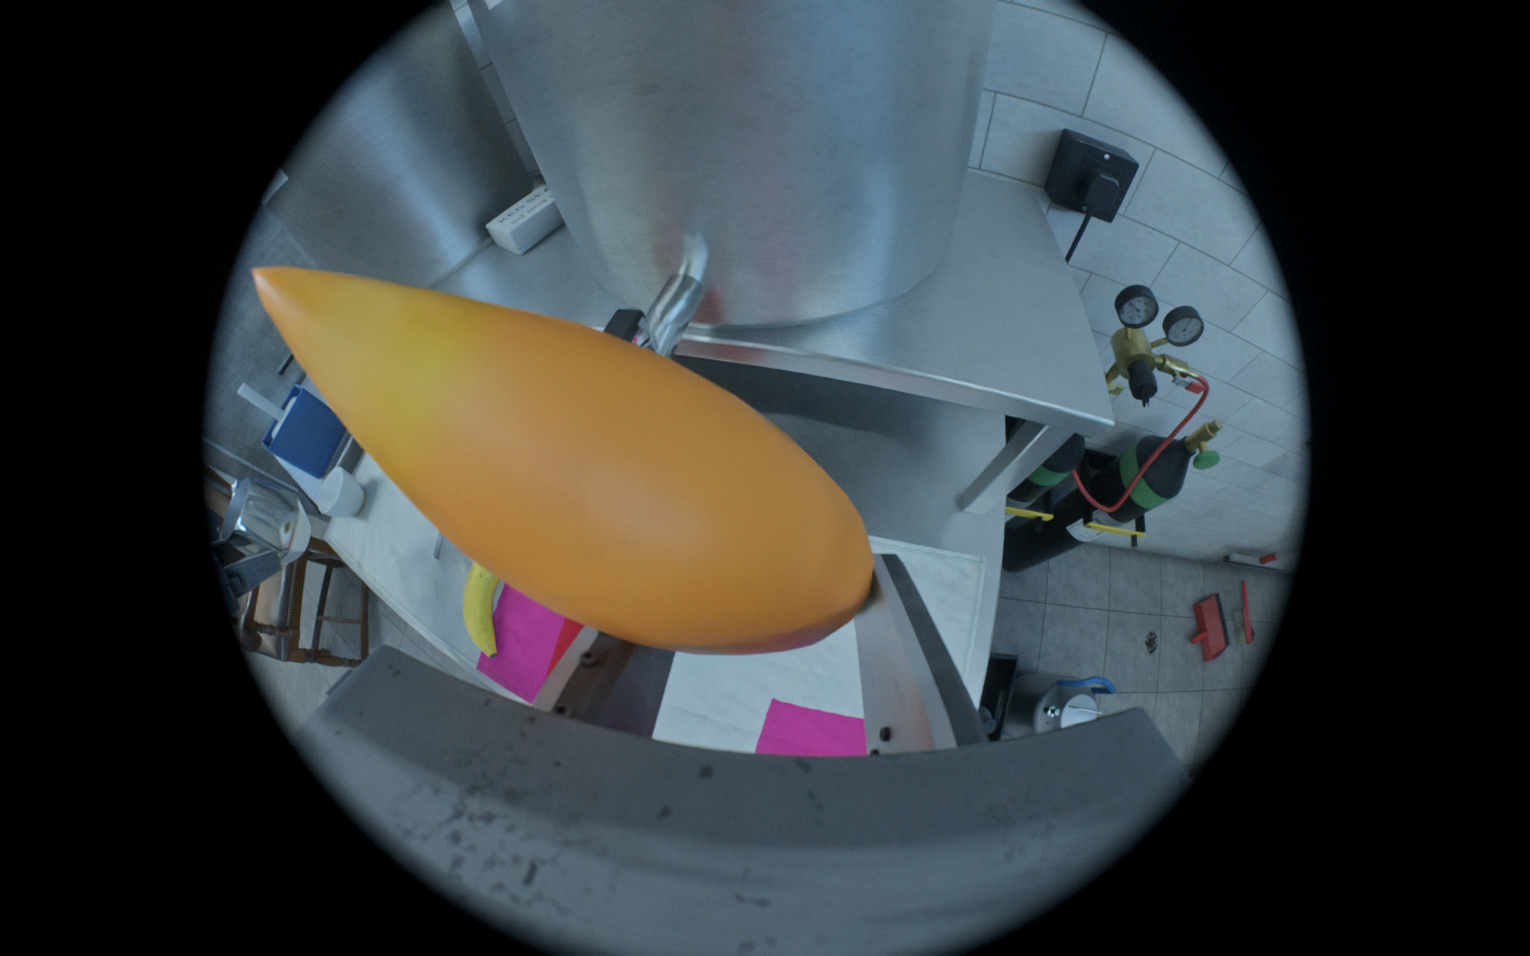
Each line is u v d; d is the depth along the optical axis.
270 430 0.391
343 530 0.438
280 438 0.382
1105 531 0.649
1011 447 0.275
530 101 0.119
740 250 0.174
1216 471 0.567
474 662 0.337
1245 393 0.380
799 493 0.052
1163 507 0.777
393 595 0.380
